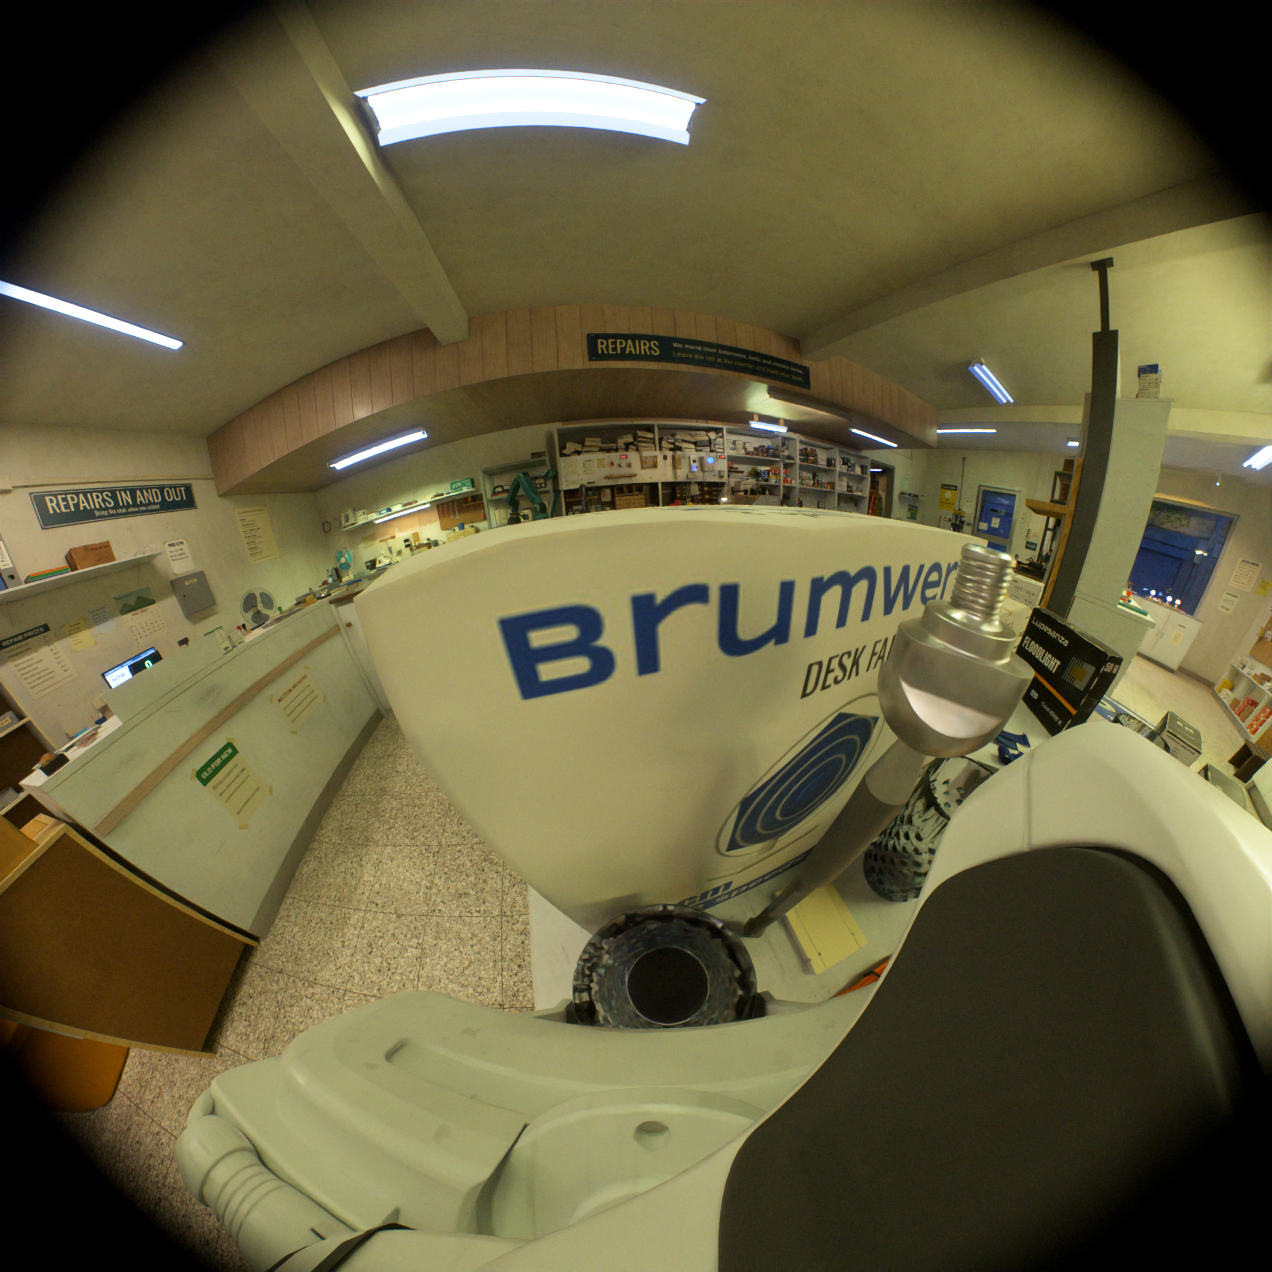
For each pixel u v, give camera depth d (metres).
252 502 1.328
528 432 2.930
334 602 1.184
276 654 0.773
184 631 0.735
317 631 1.071
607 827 0.086
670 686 0.067
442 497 2.814
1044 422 1.097
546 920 0.190
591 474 3.179
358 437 1.572
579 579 0.051
